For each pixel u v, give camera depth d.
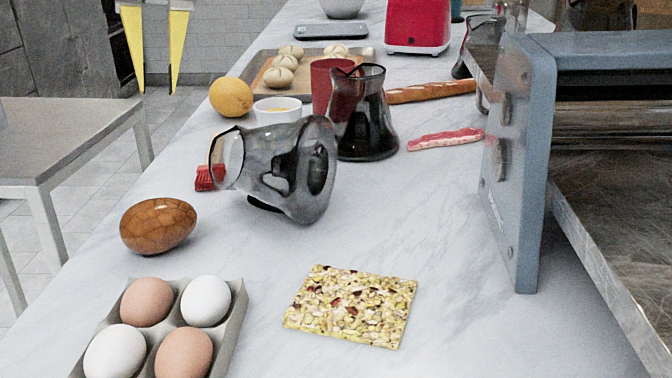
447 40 1.417
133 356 0.442
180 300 0.520
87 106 1.179
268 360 0.480
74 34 3.229
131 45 0.612
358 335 0.495
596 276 0.413
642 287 0.368
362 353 0.484
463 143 0.896
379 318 0.510
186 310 0.485
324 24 1.735
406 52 1.409
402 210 0.708
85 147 1.003
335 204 0.727
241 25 4.146
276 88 1.179
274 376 0.463
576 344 0.488
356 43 1.568
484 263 0.600
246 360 0.480
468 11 1.972
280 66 1.239
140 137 1.234
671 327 0.334
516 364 0.469
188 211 0.628
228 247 0.641
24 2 2.777
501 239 0.606
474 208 0.708
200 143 0.928
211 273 0.596
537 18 1.820
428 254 0.618
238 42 4.204
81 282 0.588
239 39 4.193
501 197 0.606
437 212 0.701
